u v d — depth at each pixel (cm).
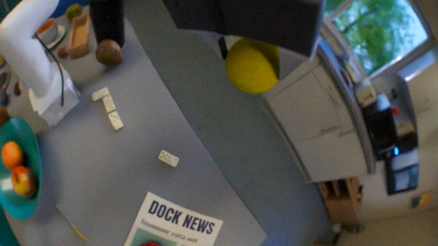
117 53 32.0
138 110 35.5
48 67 17.3
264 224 111.1
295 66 11.4
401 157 62.8
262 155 136.3
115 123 31.3
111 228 22.8
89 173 25.3
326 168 113.8
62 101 22.3
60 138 24.1
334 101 87.7
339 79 75.1
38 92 17.2
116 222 23.9
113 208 25.0
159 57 129.5
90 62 33.4
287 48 8.3
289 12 6.0
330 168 109.9
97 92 31.4
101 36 29.2
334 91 84.7
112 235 22.1
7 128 11.5
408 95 42.7
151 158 32.9
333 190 147.3
